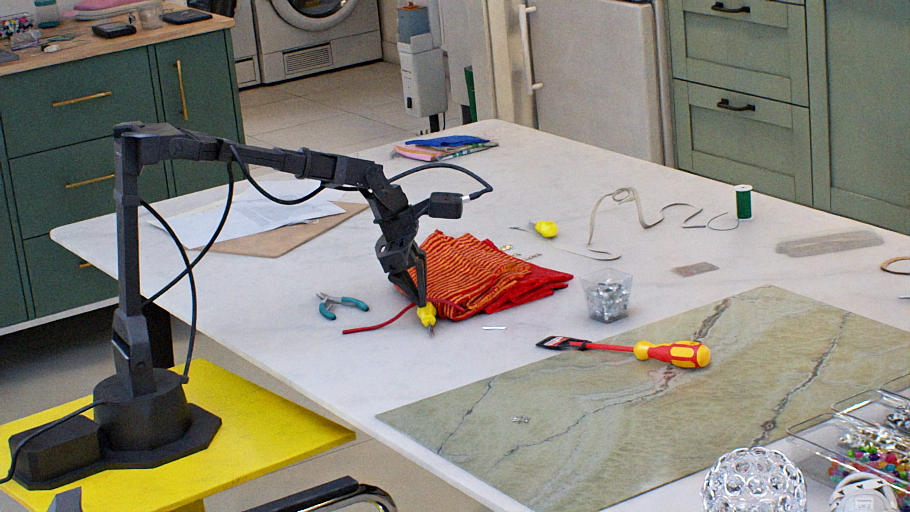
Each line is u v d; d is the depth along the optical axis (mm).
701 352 2323
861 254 2722
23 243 4527
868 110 4672
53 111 4494
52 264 4582
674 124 5400
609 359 2409
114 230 3235
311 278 2867
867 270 2652
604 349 2431
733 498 1805
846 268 2669
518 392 2331
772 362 2343
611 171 3290
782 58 4914
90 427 2412
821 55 4764
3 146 4443
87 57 4501
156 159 2353
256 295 2813
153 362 3287
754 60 5018
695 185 3154
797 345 2391
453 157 3489
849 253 2732
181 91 4635
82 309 4654
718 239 2857
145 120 4635
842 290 2582
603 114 5549
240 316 2726
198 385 2669
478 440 2199
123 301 2428
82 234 3231
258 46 7768
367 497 2307
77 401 2652
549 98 5787
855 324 2442
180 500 2295
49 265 4578
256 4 7685
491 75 5810
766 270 2695
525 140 3560
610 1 5373
